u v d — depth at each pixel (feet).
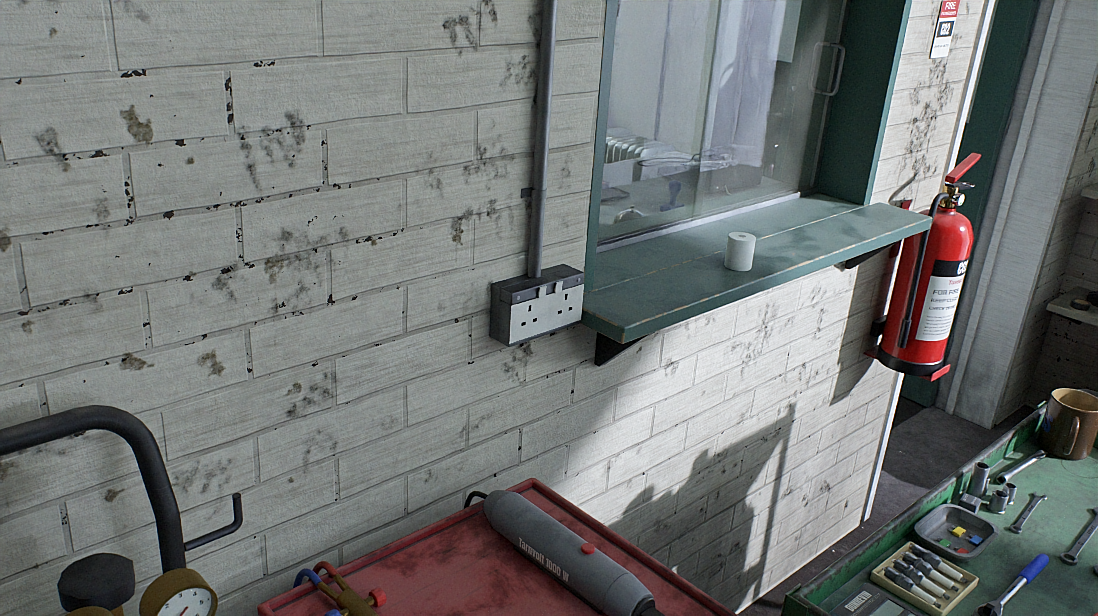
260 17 3.243
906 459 10.076
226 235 3.434
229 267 3.486
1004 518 4.568
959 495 4.727
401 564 4.120
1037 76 9.485
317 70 3.459
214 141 3.281
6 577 3.303
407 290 4.113
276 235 3.576
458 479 4.768
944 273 6.956
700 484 6.523
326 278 3.799
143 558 3.658
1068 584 4.137
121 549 3.578
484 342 4.558
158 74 3.074
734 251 5.360
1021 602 4.006
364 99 3.637
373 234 3.885
